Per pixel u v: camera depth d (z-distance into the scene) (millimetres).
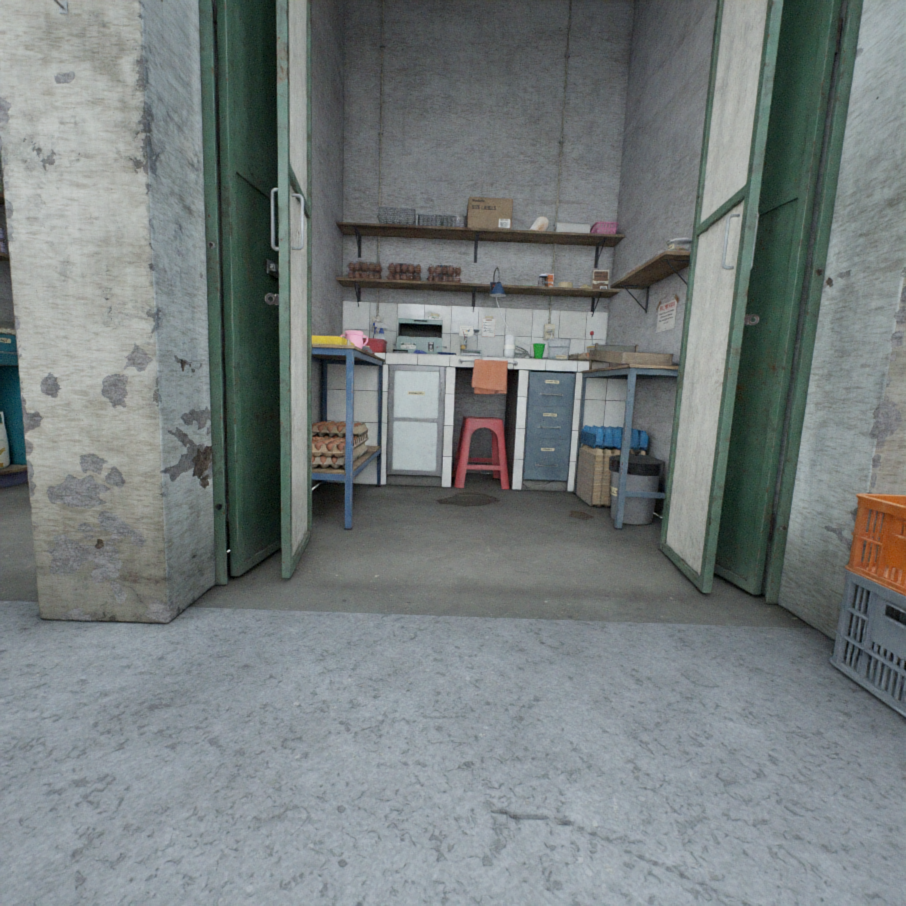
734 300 1384
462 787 743
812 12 1332
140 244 1067
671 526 1831
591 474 2621
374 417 2928
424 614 1305
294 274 1504
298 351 1603
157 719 864
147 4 1021
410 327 3249
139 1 1002
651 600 1455
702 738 872
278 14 1256
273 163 1555
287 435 1412
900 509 971
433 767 780
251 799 707
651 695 991
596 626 1277
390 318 3397
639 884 606
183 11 1154
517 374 2962
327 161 2851
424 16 3137
